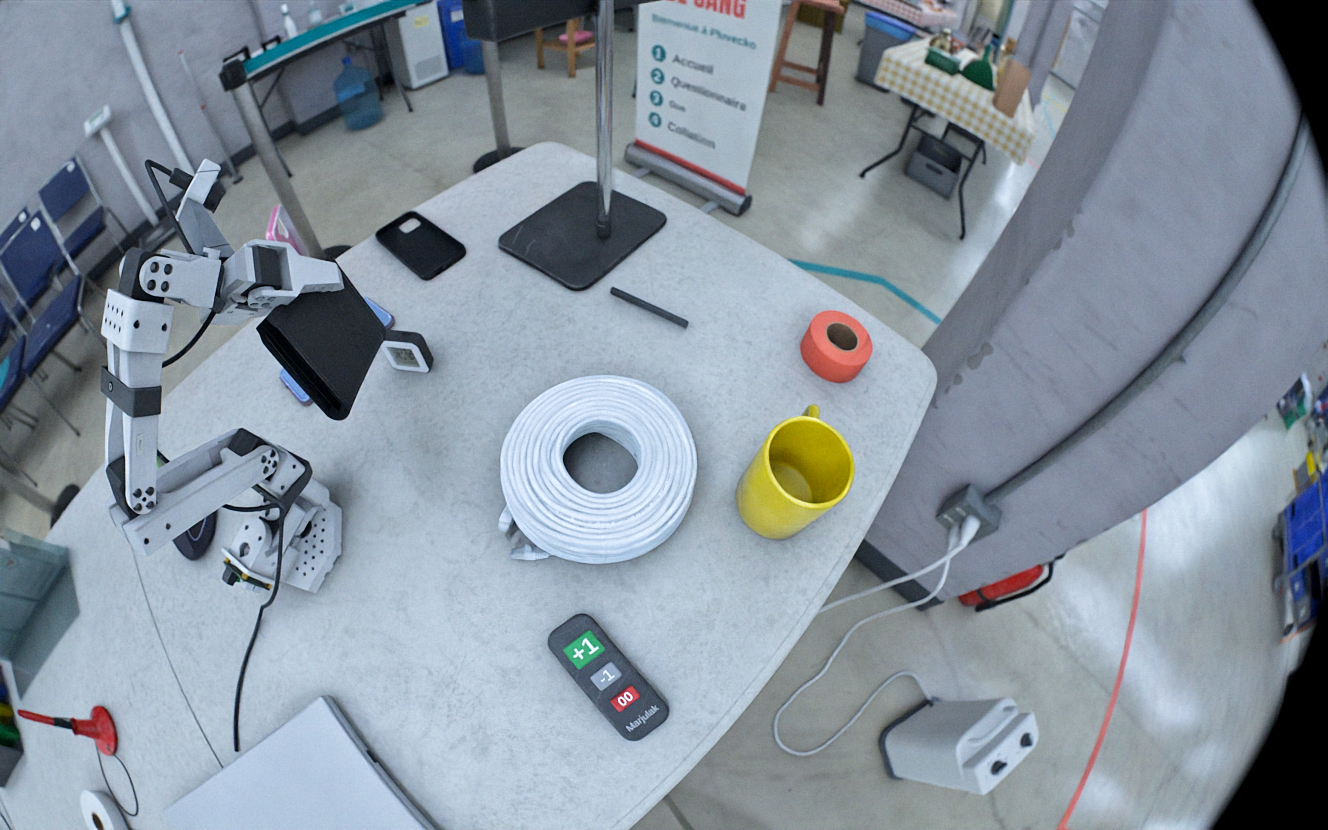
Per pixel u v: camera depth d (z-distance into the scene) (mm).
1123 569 880
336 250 1724
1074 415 429
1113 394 360
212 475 251
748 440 452
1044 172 502
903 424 457
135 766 207
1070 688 714
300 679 314
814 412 375
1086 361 383
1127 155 216
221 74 885
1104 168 253
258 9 1698
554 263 578
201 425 459
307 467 348
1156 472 319
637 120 1892
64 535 347
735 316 541
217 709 280
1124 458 370
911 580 933
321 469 434
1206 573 688
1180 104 119
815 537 394
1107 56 245
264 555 318
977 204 2067
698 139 1742
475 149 2173
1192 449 251
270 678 310
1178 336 240
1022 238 519
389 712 308
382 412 472
